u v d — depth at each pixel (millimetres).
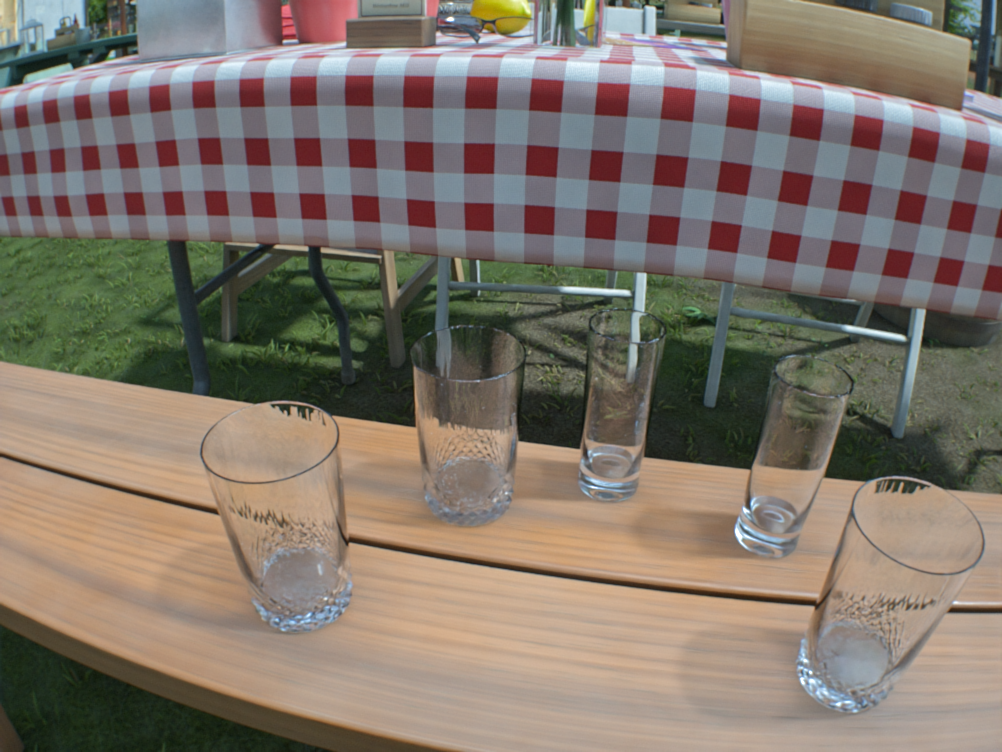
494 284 1512
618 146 513
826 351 1715
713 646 393
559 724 347
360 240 591
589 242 556
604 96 495
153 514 476
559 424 1400
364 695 359
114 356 1598
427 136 534
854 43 555
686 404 1476
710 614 415
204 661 368
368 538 472
